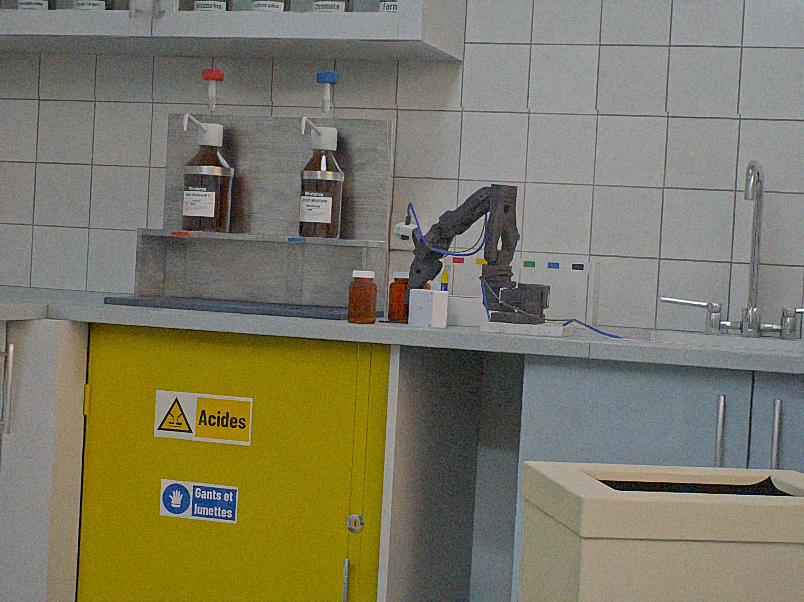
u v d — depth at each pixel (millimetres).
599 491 1782
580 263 3254
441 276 3040
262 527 3039
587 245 3468
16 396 3060
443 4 3378
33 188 3871
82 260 3834
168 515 3097
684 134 3402
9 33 3529
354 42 3329
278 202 3342
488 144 3531
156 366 3101
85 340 3132
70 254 3843
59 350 3038
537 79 3502
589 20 3466
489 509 3517
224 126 3376
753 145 3360
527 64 3508
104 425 3136
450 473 3320
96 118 3818
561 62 3486
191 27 3398
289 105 3670
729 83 3379
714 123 3383
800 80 3335
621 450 2814
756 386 2743
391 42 3297
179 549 3092
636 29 3436
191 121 3399
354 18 3289
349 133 3293
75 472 3127
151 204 3778
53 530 3059
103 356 3135
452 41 3460
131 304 3173
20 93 3885
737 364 2693
